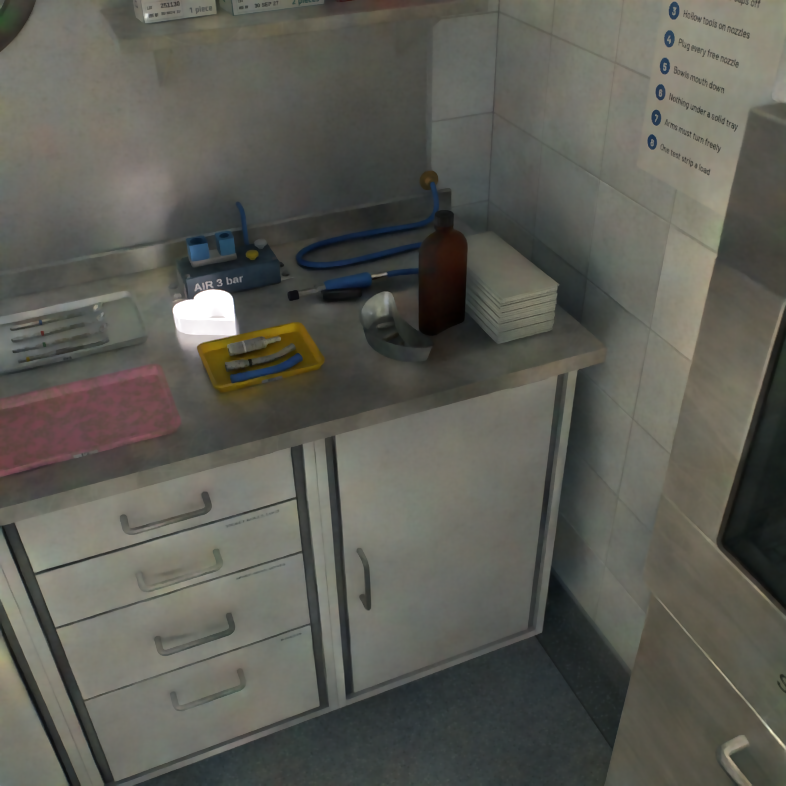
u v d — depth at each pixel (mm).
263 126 1656
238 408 1339
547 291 1454
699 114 1259
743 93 1171
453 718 1905
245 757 1838
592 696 1944
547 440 1631
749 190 801
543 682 1975
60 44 1444
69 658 1457
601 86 1464
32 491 1193
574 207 1631
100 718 1569
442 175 1870
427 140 1807
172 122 1585
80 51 1461
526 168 1761
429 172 1847
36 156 1526
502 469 1626
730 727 1083
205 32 1315
